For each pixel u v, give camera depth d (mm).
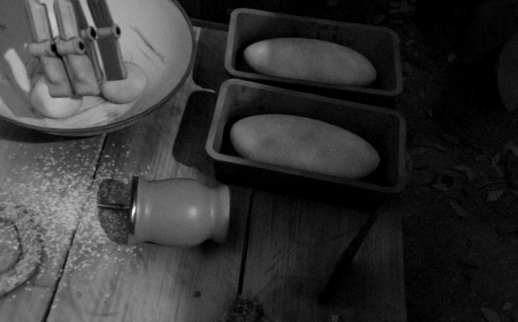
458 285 1656
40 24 553
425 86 2094
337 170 722
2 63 765
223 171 720
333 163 720
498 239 1762
